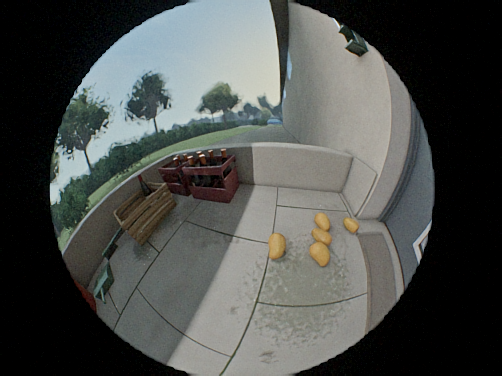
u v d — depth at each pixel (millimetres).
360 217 365
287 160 633
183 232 497
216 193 649
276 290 245
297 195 658
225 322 156
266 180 764
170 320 119
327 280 215
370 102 147
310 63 572
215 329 128
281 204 610
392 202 188
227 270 332
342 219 420
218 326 140
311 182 651
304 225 459
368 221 329
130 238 419
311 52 385
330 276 223
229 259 373
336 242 331
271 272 308
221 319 166
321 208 526
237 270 331
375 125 182
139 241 378
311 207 549
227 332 121
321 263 265
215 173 565
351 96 276
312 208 541
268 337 95
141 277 239
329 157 515
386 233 195
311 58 475
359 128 322
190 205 688
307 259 317
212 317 170
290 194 676
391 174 169
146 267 293
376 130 187
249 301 224
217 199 677
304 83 1102
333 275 220
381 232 219
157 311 132
